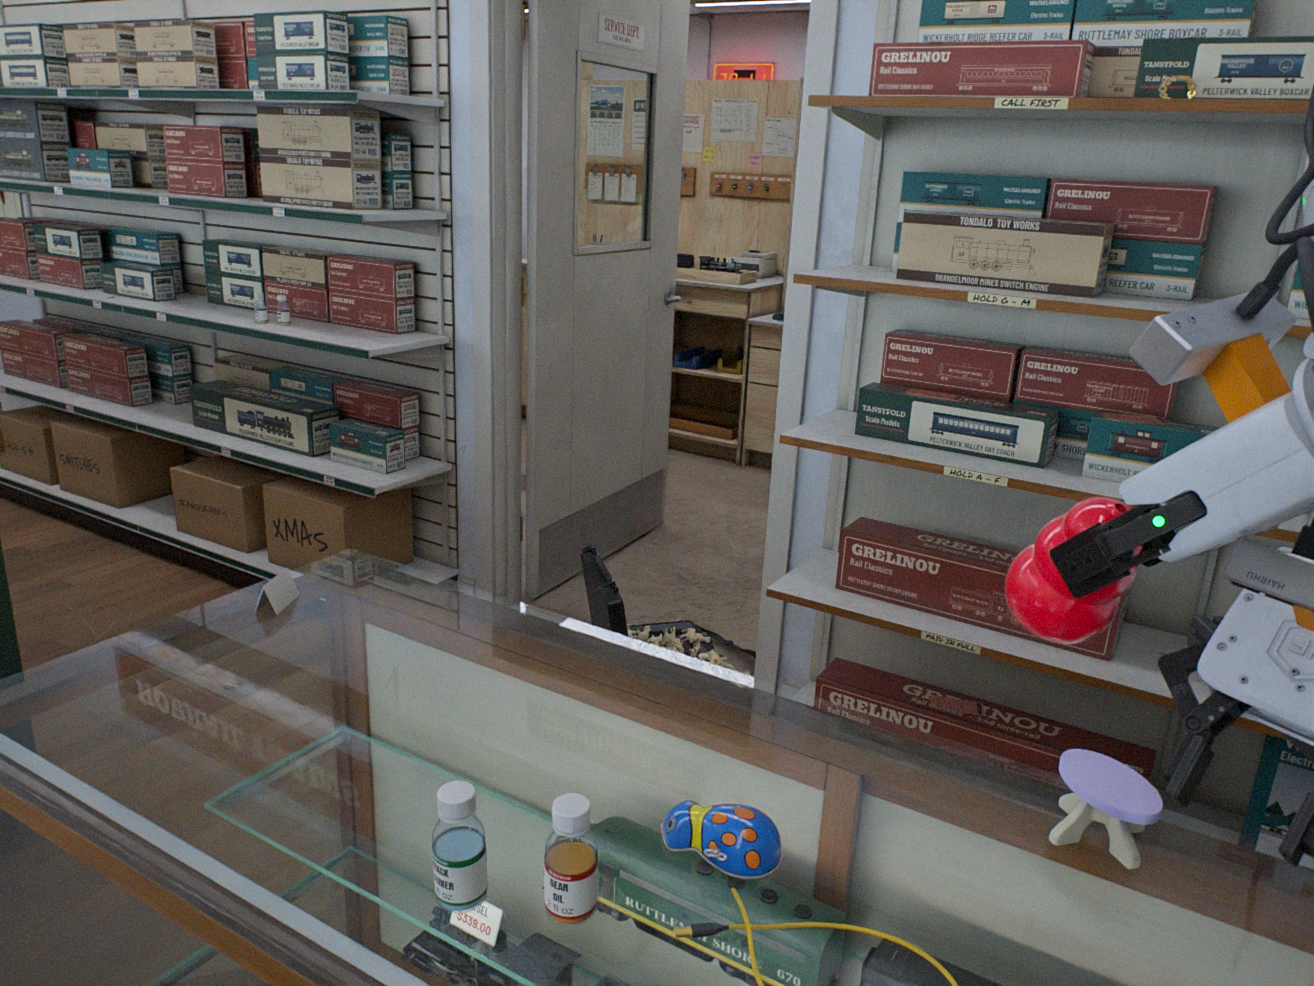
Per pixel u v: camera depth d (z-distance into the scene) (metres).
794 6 7.754
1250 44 1.768
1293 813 2.019
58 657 3.005
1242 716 1.937
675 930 0.726
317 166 3.001
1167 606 2.285
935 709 2.387
